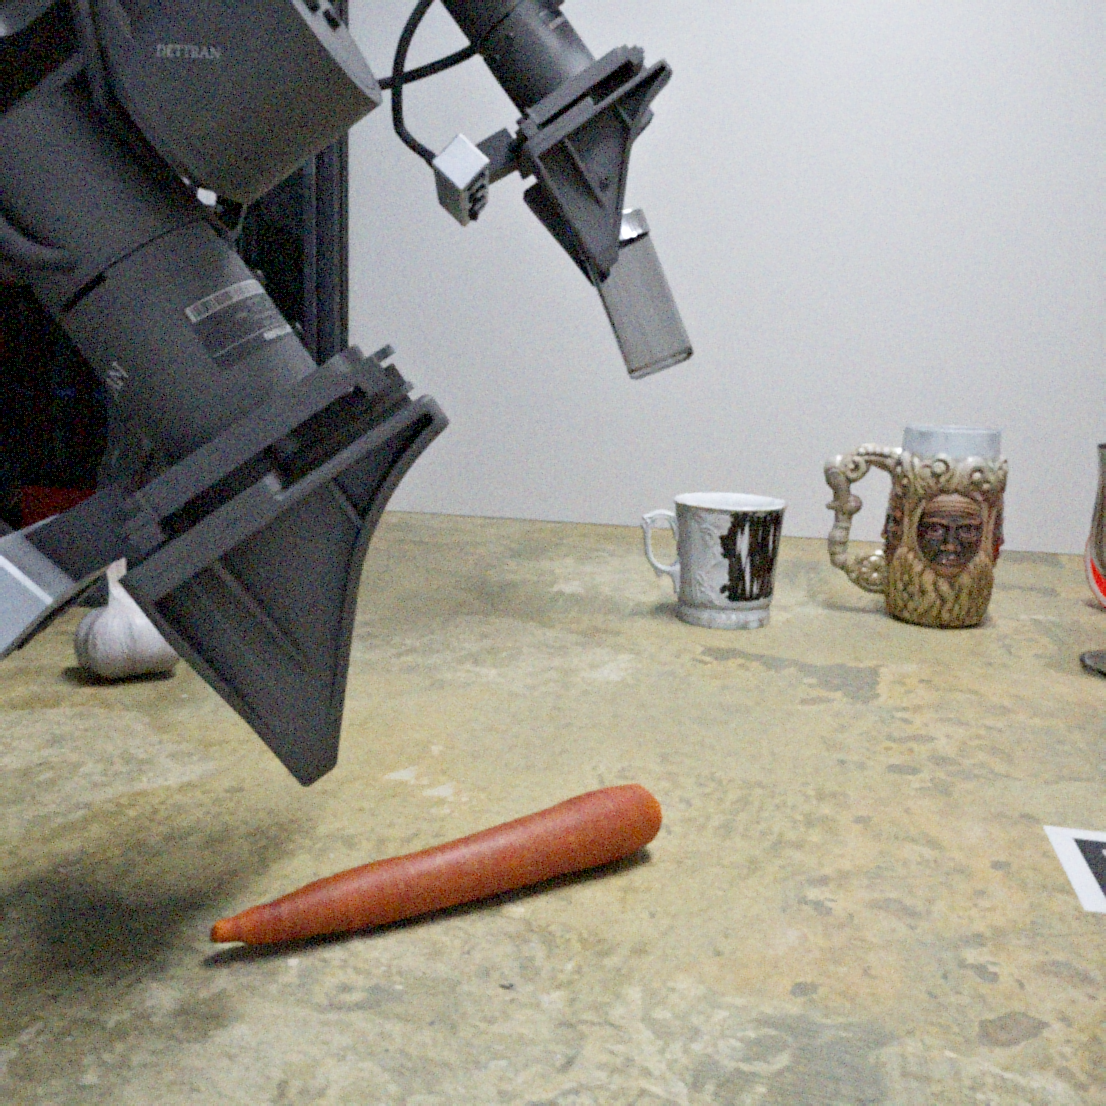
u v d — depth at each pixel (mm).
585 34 1183
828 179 1155
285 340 340
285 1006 325
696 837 449
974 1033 323
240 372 326
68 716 568
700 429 1226
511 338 1255
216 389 324
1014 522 1172
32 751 519
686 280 1203
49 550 335
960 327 1151
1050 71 1094
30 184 308
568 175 662
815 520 1216
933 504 799
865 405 1184
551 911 386
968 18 1102
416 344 1280
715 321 1203
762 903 396
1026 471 1161
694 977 347
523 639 750
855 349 1177
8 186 309
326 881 364
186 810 459
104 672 616
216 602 320
